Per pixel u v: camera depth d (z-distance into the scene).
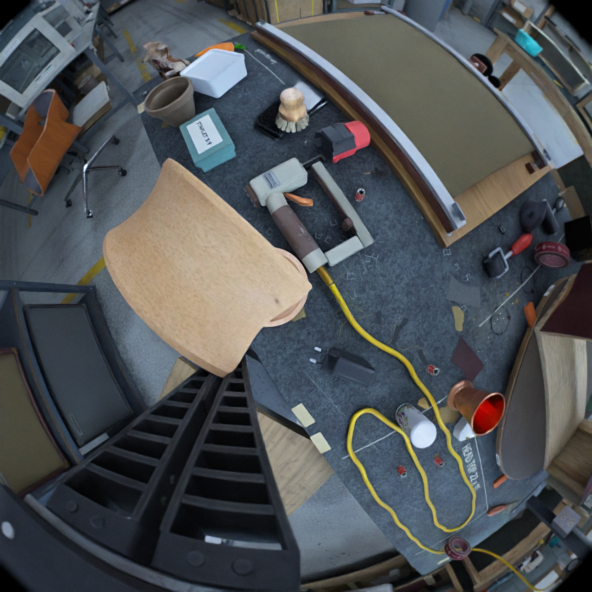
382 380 0.419
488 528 0.380
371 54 0.395
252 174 0.436
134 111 1.382
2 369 0.502
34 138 0.756
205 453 0.069
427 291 0.415
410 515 0.407
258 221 0.434
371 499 0.415
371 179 0.423
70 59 0.498
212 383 0.112
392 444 0.415
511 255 0.388
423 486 0.407
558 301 0.326
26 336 0.681
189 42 1.374
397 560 1.060
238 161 0.438
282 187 0.392
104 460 0.057
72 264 1.391
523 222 0.384
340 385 0.423
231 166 0.439
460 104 0.380
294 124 0.399
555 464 0.287
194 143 0.393
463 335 0.409
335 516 1.259
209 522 0.050
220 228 0.102
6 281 0.625
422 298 0.415
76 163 1.102
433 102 0.387
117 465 0.061
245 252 0.105
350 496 1.256
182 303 0.107
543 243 0.341
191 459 0.063
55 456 0.564
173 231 0.107
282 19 1.173
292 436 0.500
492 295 0.405
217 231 0.103
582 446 0.232
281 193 0.403
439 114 0.382
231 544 1.018
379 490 0.414
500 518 0.378
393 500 0.411
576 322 0.224
